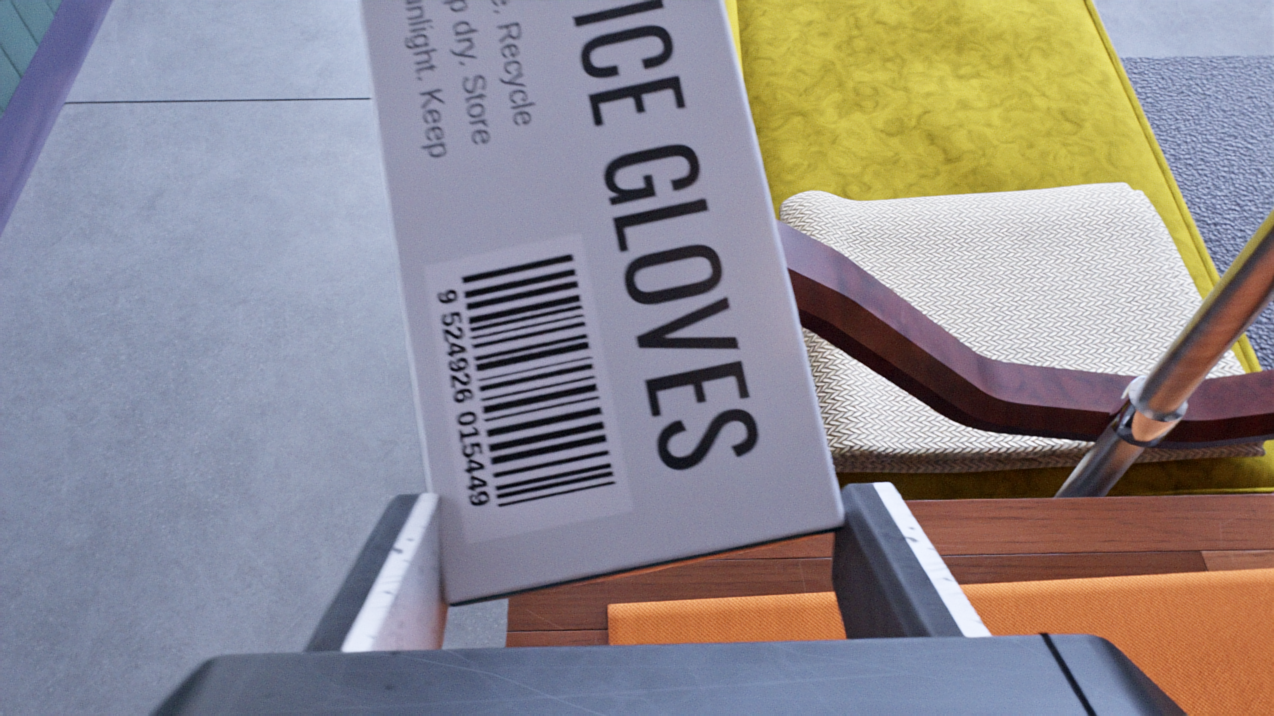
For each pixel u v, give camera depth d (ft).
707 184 0.545
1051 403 2.297
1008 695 0.295
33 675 4.108
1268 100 6.096
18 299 5.259
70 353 5.055
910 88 4.076
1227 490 3.080
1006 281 3.377
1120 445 1.979
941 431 3.018
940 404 2.227
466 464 0.525
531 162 0.556
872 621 0.450
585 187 0.551
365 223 5.570
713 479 0.513
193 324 5.161
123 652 4.164
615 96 0.560
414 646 0.455
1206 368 1.731
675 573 1.724
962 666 0.307
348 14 6.671
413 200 0.557
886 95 4.042
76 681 4.094
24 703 4.043
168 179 5.773
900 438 3.000
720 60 0.560
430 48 0.576
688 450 0.517
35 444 4.746
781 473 0.511
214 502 4.567
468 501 0.520
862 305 1.961
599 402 0.526
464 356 0.537
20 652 4.164
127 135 5.989
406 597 0.442
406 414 4.841
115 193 5.709
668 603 1.683
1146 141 3.974
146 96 6.194
